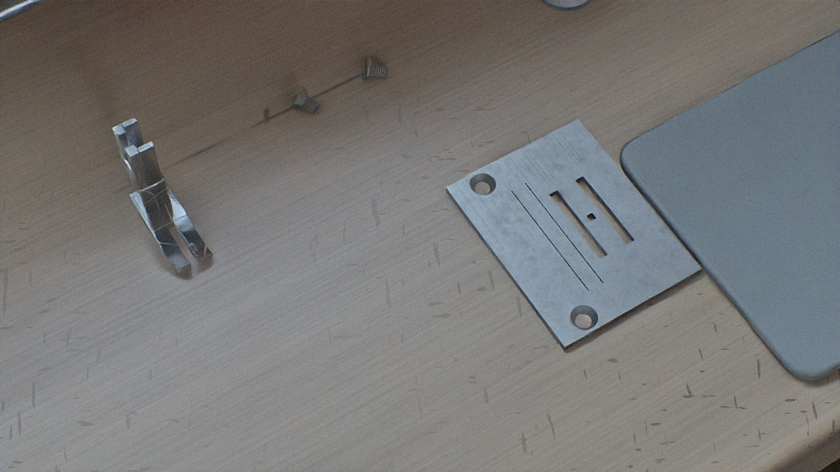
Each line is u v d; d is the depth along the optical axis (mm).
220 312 419
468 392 407
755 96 453
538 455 398
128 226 433
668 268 424
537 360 412
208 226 433
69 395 406
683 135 446
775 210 432
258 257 428
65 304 420
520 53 466
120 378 409
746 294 418
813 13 475
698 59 465
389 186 441
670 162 441
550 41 469
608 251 427
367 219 435
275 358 412
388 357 412
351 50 466
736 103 452
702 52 467
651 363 412
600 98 457
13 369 410
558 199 439
